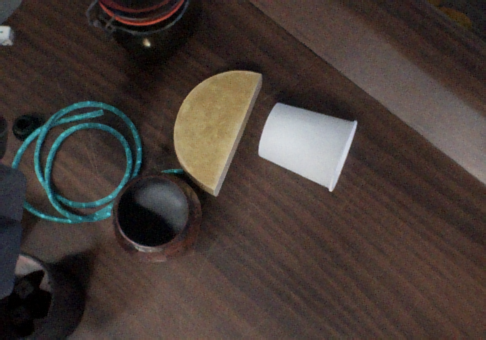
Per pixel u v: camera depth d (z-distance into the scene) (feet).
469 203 2.050
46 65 2.170
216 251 1.989
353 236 2.011
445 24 2.122
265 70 2.178
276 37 2.217
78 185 2.045
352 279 1.970
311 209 2.034
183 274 1.966
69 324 1.827
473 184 2.069
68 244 1.987
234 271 1.971
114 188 2.044
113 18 1.867
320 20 2.172
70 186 2.043
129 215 1.975
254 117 2.126
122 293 1.945
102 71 2.166
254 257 1.985
